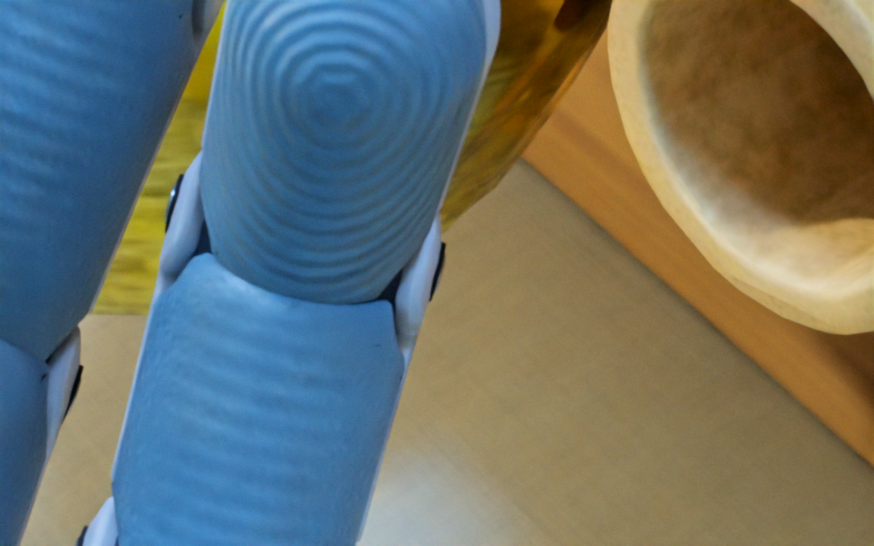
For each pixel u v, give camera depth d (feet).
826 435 0.968
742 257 0.396
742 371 0.993
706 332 1.010
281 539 0.299
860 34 0.332
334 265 0.282
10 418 0.323
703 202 0.402
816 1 0.337
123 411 0.957
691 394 0.982
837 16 0.334
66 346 0.345
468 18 0.256
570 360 0.993
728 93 0.410
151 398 0.301
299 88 0.254
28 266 0.323
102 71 0.313
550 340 1.001
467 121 0.282
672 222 0.983
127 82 0.317
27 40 0.309
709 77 0.406
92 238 0.329
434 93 0.257
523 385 0.980
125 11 0.310
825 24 0.338
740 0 0.402
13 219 0.318
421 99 0.256
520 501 0.933
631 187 0.998
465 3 0.255
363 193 0.269
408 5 0.250
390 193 0.271
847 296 0.373
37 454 0.331
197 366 0.293
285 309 0.289
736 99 0.411
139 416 0.303
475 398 0.974
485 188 0.693
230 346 0.291
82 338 0.986
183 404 0.295
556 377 0.985
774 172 0.410
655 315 1.016
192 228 0.298
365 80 0.252
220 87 0.270
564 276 1.031
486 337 1.000
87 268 0.333
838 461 0.958
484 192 0.701
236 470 0.294
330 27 0.249
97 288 0.342
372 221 0.275
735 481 0.947
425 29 0.251
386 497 0.931
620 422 0.968
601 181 1.019
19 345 0.329
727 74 0.409
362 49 0.250
